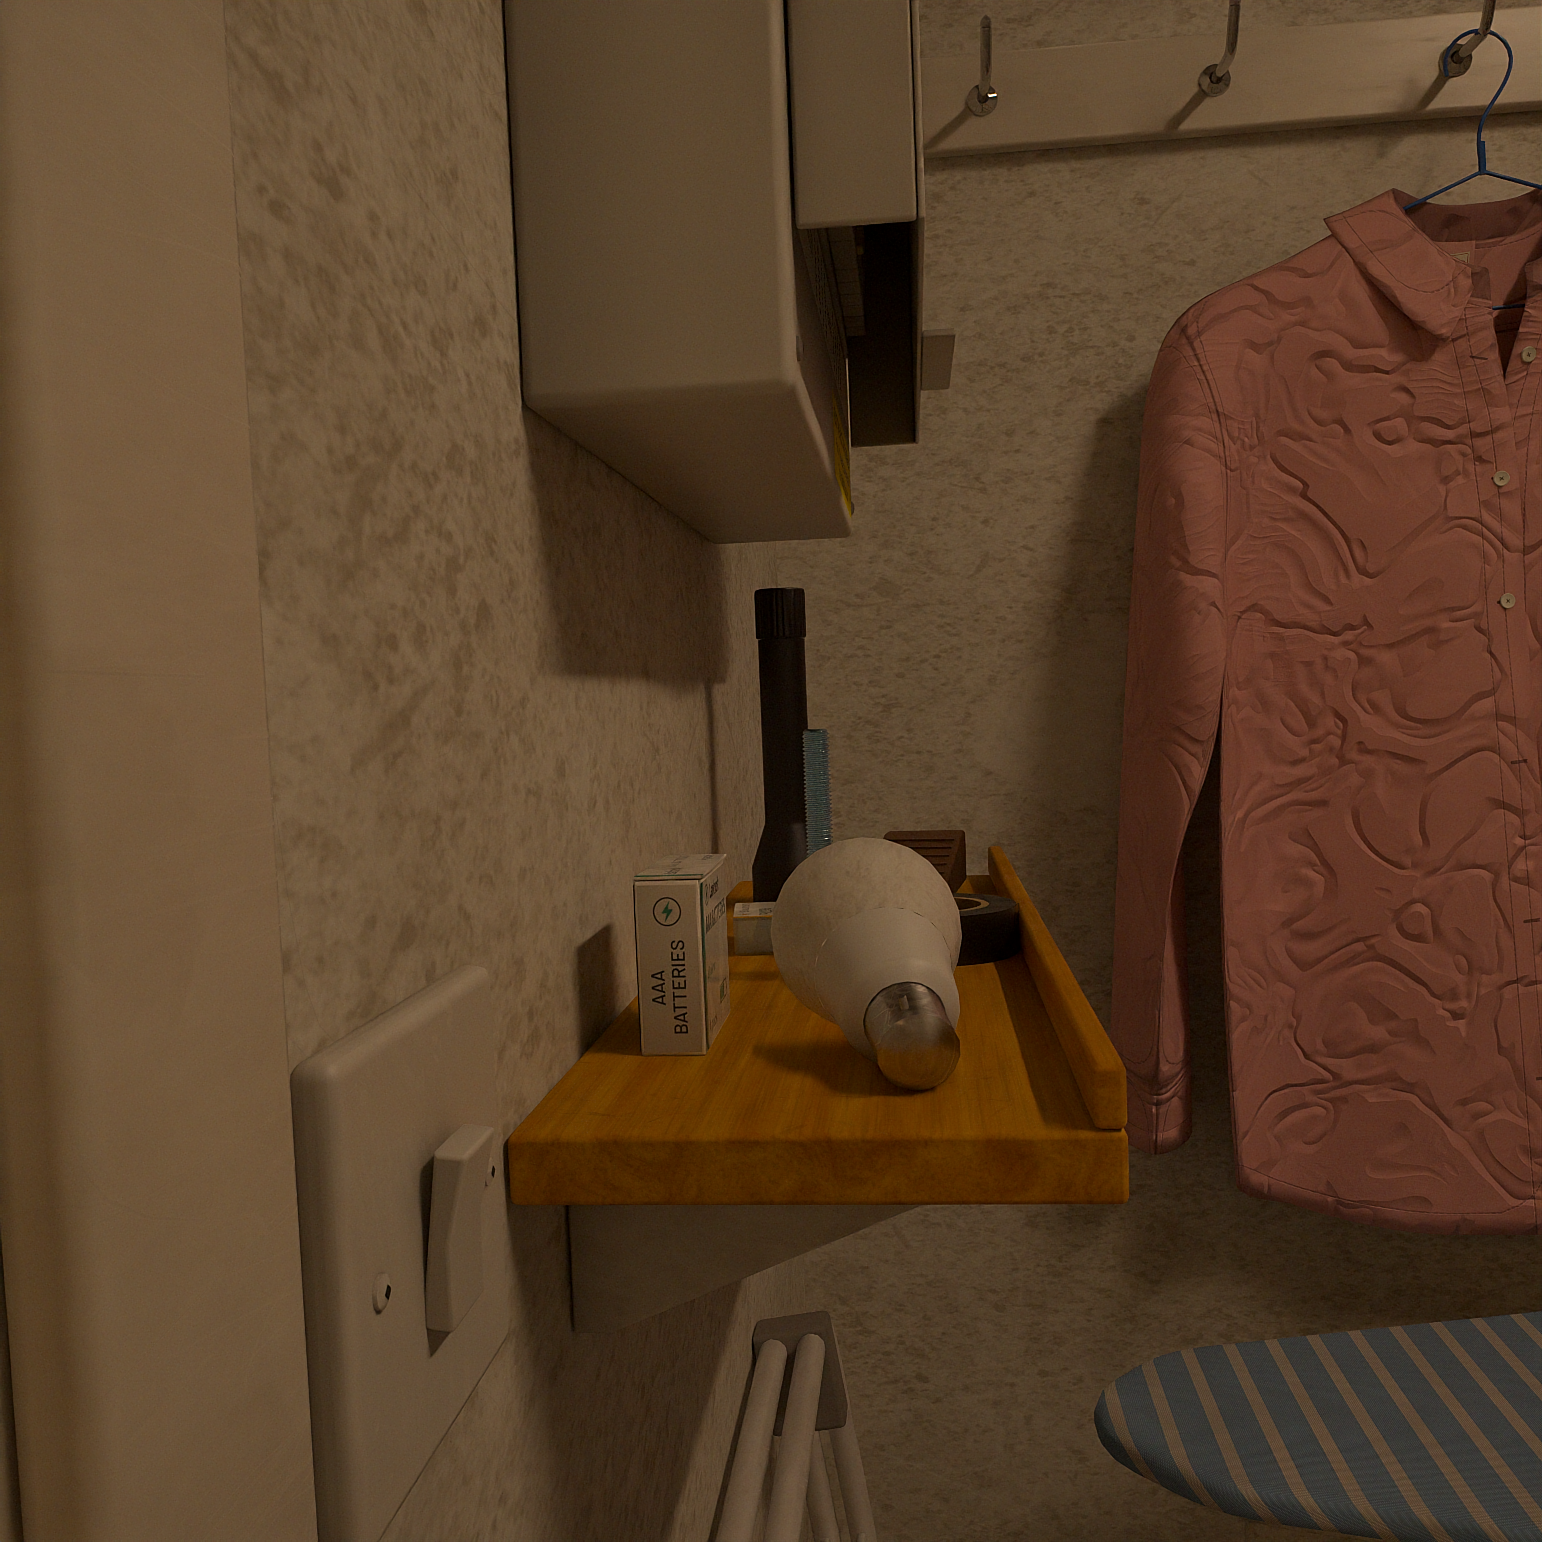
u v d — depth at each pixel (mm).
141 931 161
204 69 182
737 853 803
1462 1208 1002
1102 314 1065
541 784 388
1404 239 964
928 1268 1125
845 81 372
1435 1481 794
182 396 174
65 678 149
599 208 373
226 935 181
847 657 1101
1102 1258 1111
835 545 1097
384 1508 238
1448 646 977
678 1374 564
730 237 370
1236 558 987
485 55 357
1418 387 969
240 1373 180
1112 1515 1123
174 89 175
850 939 395
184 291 175
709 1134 336
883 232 706
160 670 167
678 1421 561
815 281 470
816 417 458
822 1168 332
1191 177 1052
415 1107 259
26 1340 151
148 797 163
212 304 183
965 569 1087
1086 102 1040
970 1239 1120
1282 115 1027
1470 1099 995
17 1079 149
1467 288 949
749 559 913
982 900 561
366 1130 236
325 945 244
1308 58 1022
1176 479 965
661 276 373
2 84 143
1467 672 976
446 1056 277
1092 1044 342
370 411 272
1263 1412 876
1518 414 966
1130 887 1013
